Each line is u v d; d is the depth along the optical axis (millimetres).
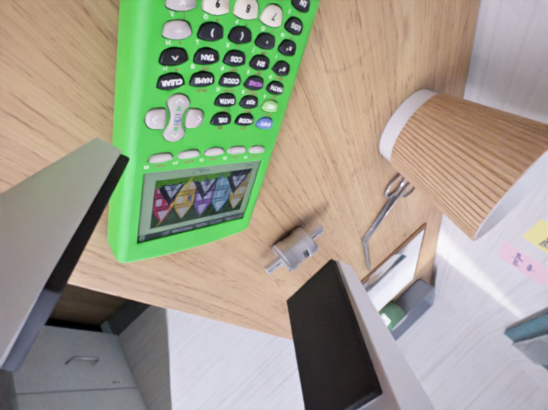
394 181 385
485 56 313
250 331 1411
